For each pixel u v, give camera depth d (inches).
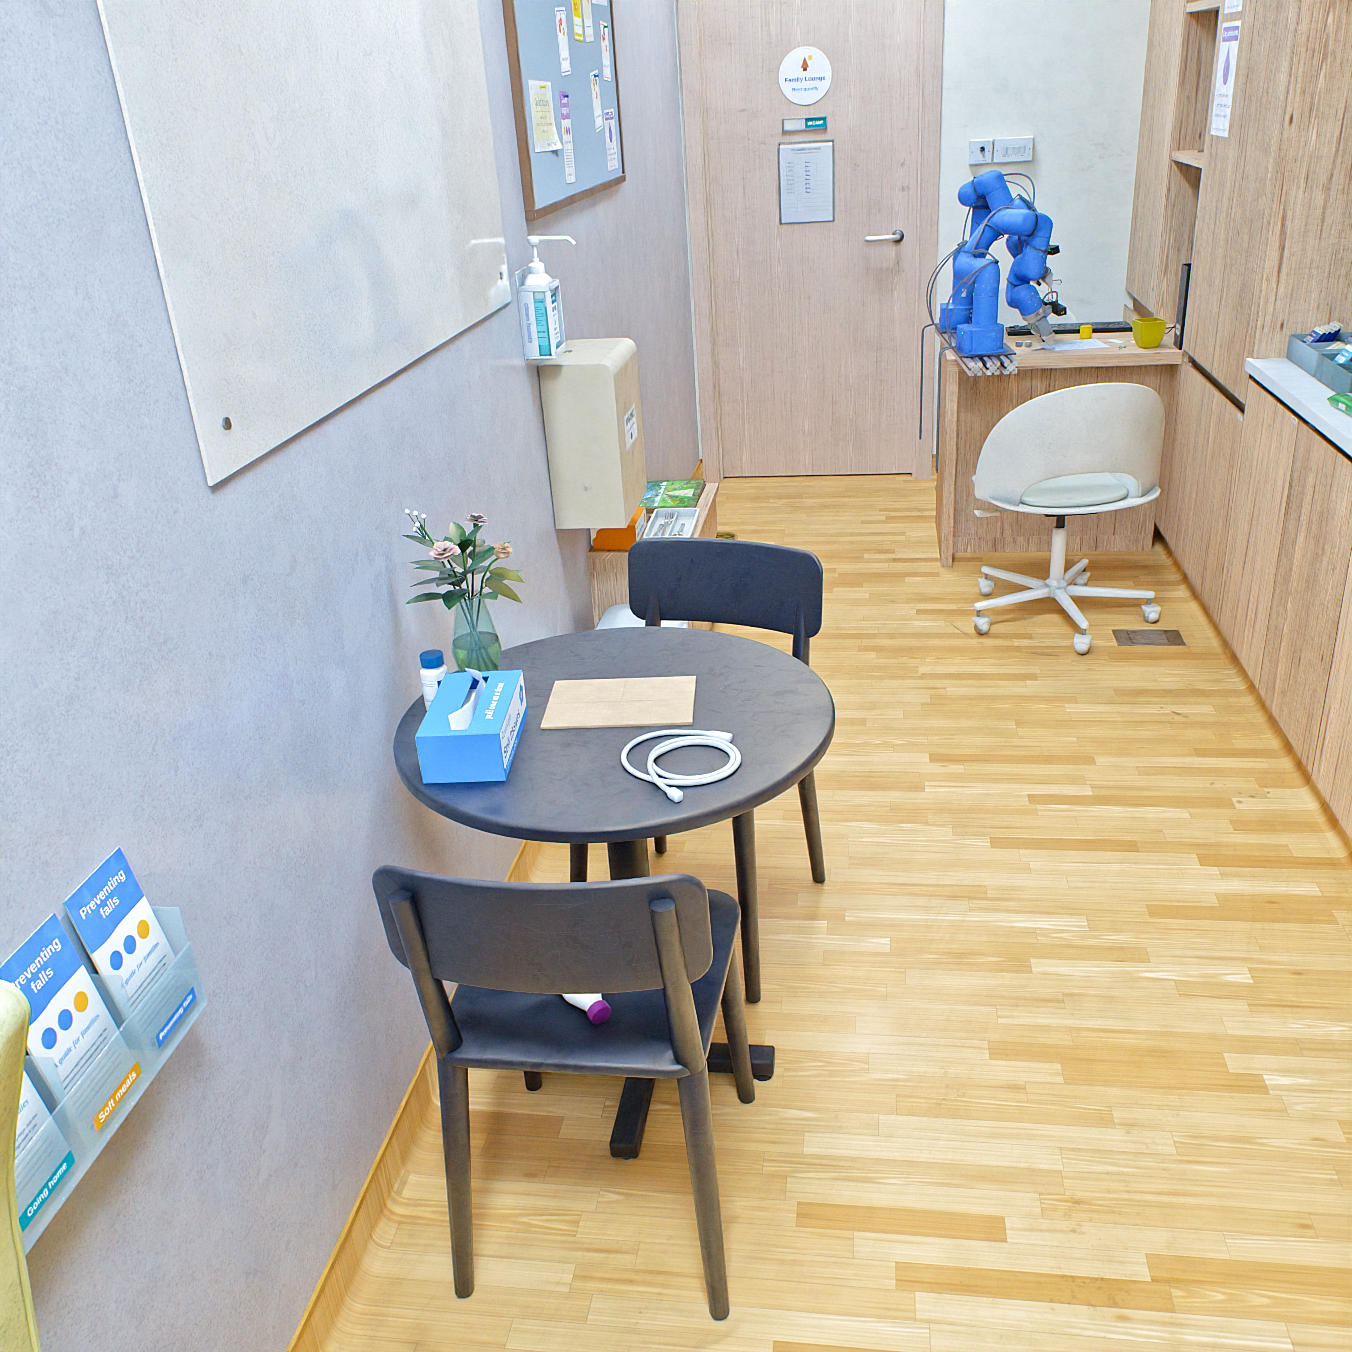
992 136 193.54
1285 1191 78.09
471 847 97.56
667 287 187.24
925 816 119.70
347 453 74.30
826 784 126.25
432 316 87.57
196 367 57.27
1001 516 180.91
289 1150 67.46
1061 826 116.69
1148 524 178.39
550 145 117.34
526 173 109.76
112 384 51.47
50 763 47.73
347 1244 74.71
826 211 204.20
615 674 83.85
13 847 45.72
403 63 82.03
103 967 49.85
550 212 116.73
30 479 46.52
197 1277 58.37
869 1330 71.21
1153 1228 76.21
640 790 69.78
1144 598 164.34
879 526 197.00
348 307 73.66
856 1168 81.76
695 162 200.79
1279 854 110.54
